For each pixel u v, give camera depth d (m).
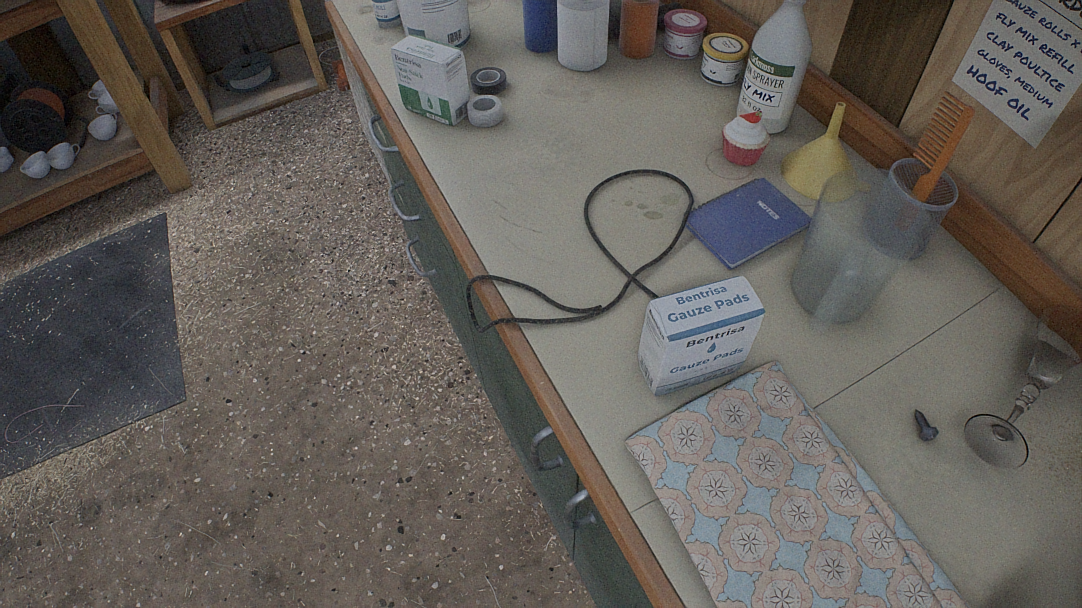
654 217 0.783
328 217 2.012
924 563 0.499
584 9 0.909
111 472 1.459
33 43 1.975
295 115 2.387
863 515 0.528
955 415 0.596
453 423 1.541
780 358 0.649
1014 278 0.681
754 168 0.838
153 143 1.945
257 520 1.389
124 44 2.322
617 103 0.938
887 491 0.552
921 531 0.525
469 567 1.320
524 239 0.766
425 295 1.795
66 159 1.856
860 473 0.557
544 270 0.734
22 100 1.730
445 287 1.356
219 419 1.558
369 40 1.090
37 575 1.279
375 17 1.147
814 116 0.908
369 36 1.100
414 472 1.462
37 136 1.839
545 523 1.379
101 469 1.464
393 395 1.595
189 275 1.877
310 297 1.803
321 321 1.748
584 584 1.291
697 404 0.600
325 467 1.473
